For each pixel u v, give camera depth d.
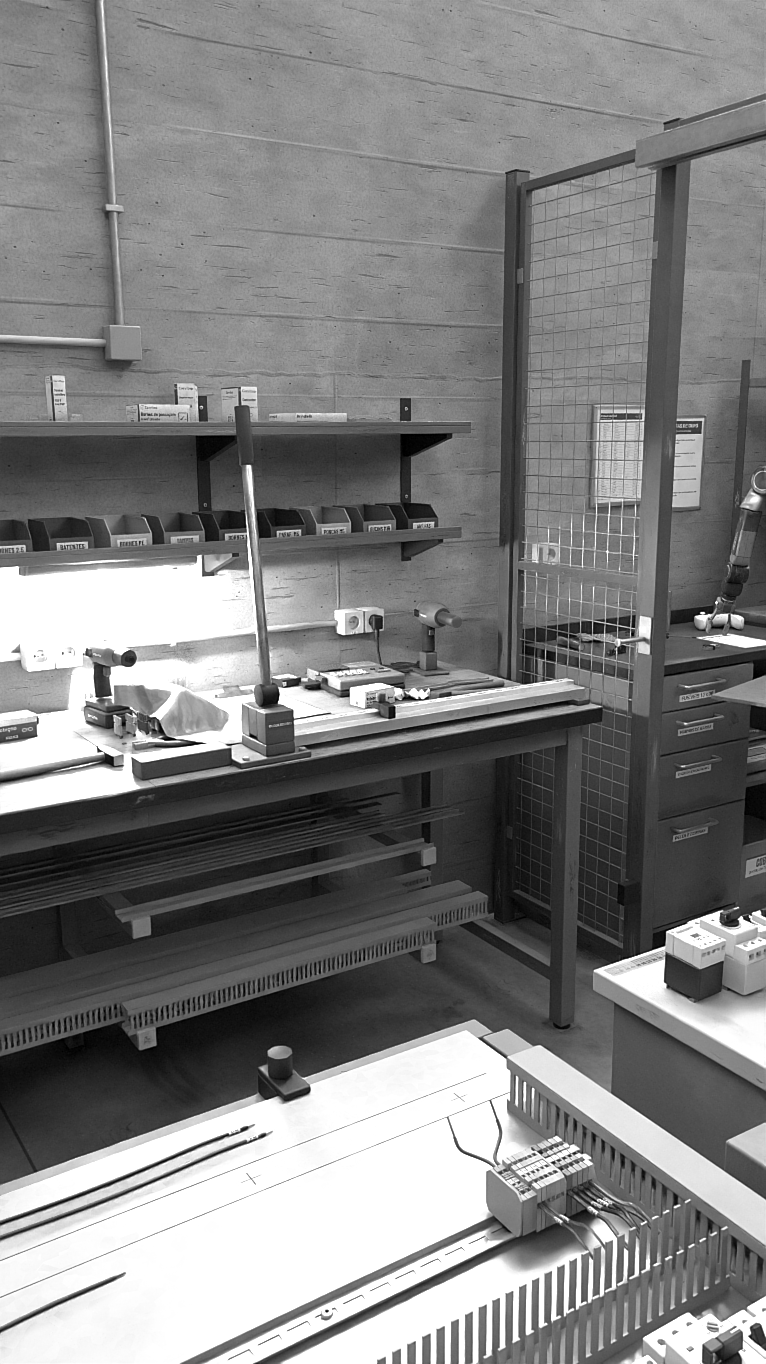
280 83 2.939
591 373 3.656
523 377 3.367
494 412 3.479
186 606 3.051
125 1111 2.745
